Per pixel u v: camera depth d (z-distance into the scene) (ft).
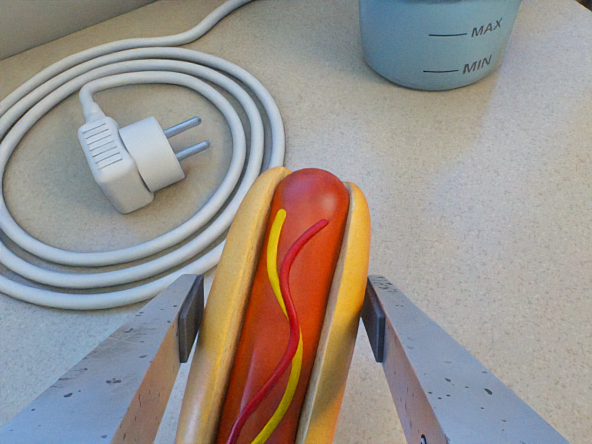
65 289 0.823
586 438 0.650
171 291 0.510
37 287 0.829
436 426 0.313
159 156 0.833
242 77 1.035
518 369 0.702
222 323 0.486
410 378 0.378
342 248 0.502
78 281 0.804
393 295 0.511
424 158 0.913
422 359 0.384
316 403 0.488
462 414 0.316
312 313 0.493
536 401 0.678
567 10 1.101
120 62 1.083
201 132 0.988
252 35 1.135
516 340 0.724
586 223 0.817
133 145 0.825
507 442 0.290
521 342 0.722
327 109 0.996
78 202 0.917
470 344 0.726
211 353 0.488
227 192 0.882
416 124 0.958
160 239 0.834
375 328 0.484
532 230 0.818
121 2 1.209
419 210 0.854
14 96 1.054
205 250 0.843
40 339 0.779
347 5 1.167
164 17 1.194
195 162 0.948
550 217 0.828
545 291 0.760
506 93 0.983
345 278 0.488
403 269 0.797
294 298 0.484
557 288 0.762
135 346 0.395
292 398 0.493
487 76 1.011
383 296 0.508
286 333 0.485
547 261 0.786
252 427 0.485
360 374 0.714
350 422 0.681
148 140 0.830
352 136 0.954
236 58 1.097
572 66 1.009
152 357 0.379
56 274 0.813
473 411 0.320
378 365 0.719
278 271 0.487
